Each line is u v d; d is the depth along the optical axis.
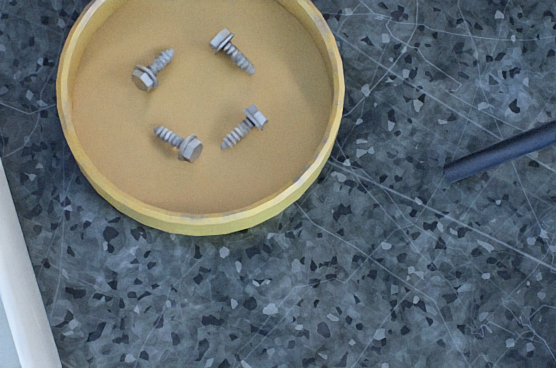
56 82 0.394
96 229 0.400
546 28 0.420
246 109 0.400
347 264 0.399
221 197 0.400
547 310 0.397
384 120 0.411
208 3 0.416
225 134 0.405
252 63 0.407
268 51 0.412
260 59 0.412
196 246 0.399
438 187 0.406
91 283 0.396
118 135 0.404
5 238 0.339
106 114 0.406
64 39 0.415
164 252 0.399
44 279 0.396
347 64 0.415
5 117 0.408
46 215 0.401
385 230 0.402
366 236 0.401
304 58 0.412
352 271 0.399
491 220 0.404
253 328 0.394
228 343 0.392
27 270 0.371
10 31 0.415
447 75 0.415
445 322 0.395
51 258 0.397
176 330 0.393
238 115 0.407
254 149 0.404
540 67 0.417
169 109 0.407
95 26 0.409
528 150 0.392
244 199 0.400
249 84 0.410
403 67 0.415
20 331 0.316
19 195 0.402
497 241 0.402
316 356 0.392
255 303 0.396
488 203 0.405
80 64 0.410
